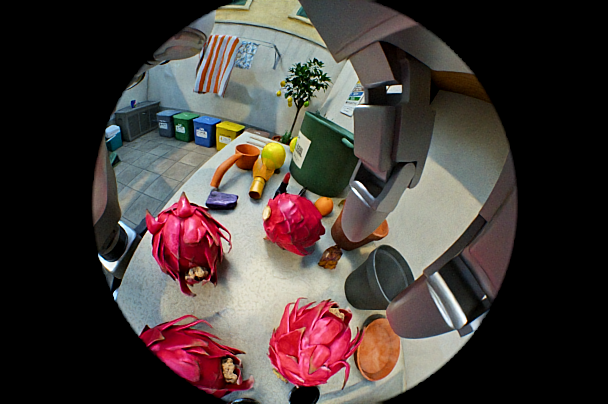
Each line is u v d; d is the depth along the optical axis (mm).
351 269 268
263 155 352
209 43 659
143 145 1055
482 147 118
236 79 1353
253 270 189
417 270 226
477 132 123
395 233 321
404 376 90
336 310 142
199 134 1507
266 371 87
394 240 317
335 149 300
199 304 117
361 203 60
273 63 1260
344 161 319
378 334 165
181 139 1494
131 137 910
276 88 1535
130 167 777
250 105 1677
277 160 359
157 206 797
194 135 1506
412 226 277
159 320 70
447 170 207
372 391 73
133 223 572
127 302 50
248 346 106
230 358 67
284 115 1843
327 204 321
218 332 104
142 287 80
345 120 842
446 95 185
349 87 919
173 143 1396
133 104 685
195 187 238
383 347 144
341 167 333
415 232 264
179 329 58
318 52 1166
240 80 1376
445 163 213
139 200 703
